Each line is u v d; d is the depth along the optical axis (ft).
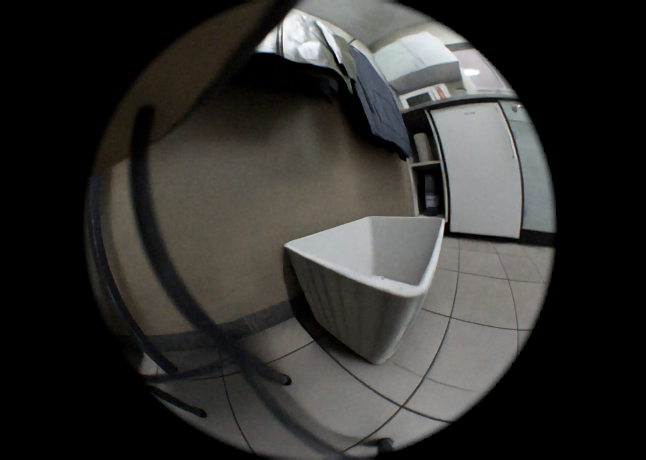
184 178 0.562
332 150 1.244
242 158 0.791
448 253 1.499
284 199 1.009
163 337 0.321
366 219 1.500
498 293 0.379
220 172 0.715
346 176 1.372
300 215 1.098
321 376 0.495
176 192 0.538
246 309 0.856
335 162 1.275
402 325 0.331
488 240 1.231
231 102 0.632
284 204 1.013
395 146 1.566
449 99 0.952
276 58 0.371
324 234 1.138
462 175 1.478
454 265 1.180
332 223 1.298
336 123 1.255
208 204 0.692
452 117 1.156
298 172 1.057
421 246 1.067
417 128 2.504
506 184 0.653
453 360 0.250
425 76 1.439
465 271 0.971
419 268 1.090
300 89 0.774
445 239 1.984
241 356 0.266
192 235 0.634
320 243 1.111
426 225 1.009
